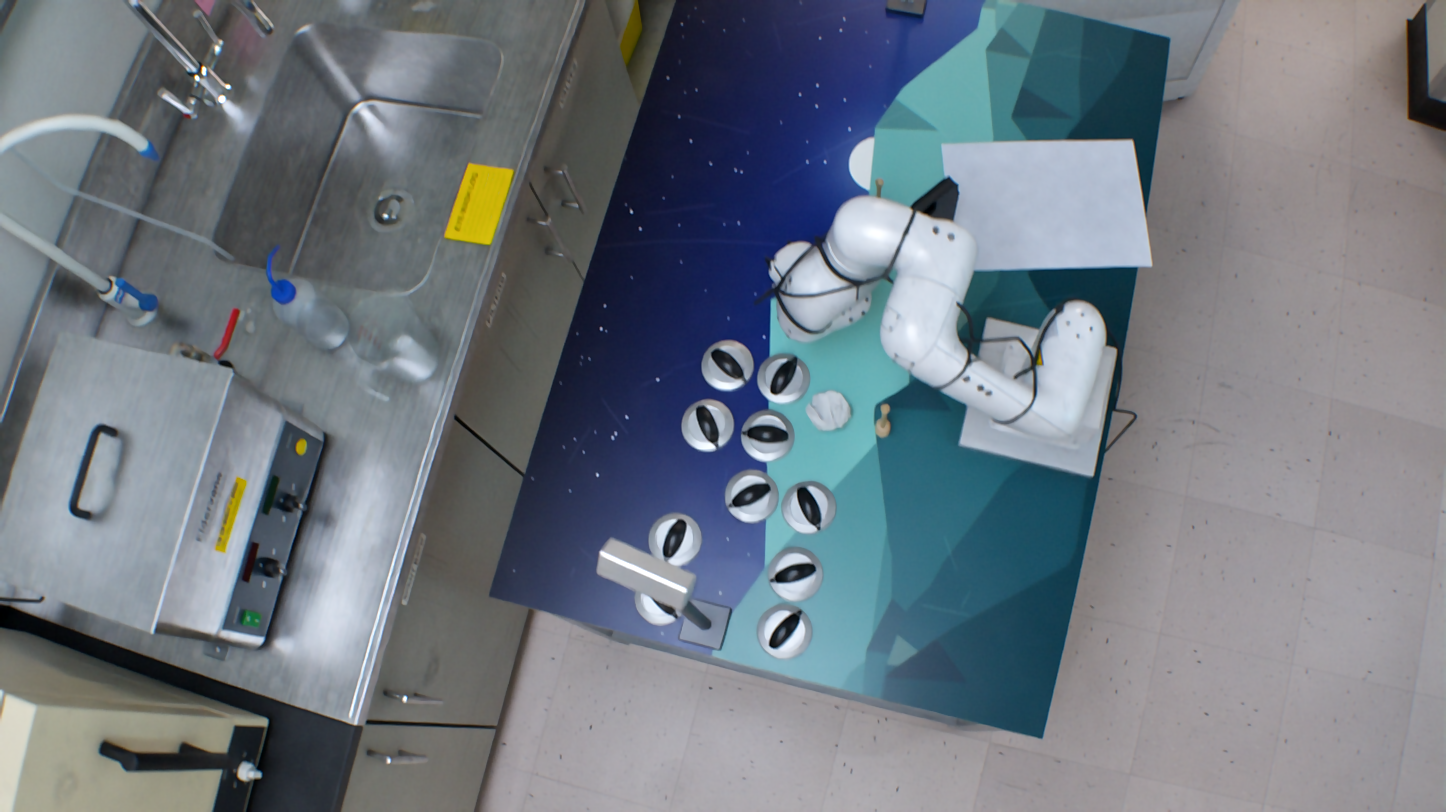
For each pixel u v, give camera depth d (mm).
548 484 1640
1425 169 2459
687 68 1747
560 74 1735
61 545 1340
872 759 2351
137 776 1247
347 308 1689
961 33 1710
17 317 1569
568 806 2400
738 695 2407
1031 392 1265
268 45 1807
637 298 1680
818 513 1570
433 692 1917
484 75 1863
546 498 1636
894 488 1584
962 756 2332
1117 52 1677
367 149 2014
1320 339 2412
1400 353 2384
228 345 1701
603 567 1083
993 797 2308
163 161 1786
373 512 1621
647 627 1585
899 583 1559
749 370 1634
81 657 1546
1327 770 2234
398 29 1779
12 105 1434
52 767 1084
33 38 1431
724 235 1684
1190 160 2526
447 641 1930
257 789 1561
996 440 1564
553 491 1637
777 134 1708
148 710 1272
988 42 1702
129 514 1337
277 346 1690
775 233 1676
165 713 1294
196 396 1356
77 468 1358
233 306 1713
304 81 1873
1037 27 1699
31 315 1588
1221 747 2272
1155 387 2434
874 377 1618
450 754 2074
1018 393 1255
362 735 1656
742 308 1659
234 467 1411
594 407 1654
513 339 1906
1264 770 2252
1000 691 1516
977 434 1569
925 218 1239
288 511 1558
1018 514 1559
